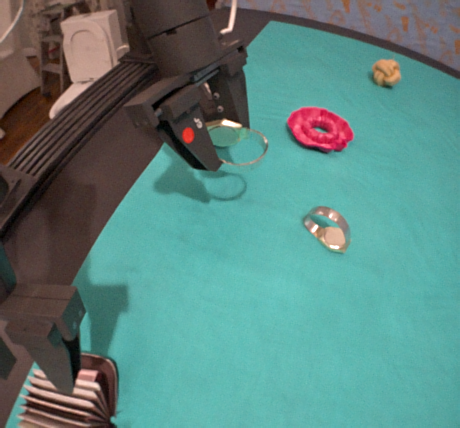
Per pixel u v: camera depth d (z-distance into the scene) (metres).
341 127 0.481
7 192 0.342
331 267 0.327
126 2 0.467
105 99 0.496
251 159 0.433
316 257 0.335
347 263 0.328
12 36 1.670
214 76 0.242
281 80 0.596
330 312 0.295
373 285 0.313
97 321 0.285
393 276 0.318
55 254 0.333
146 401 0.233
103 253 0.336
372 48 0.802
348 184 0.410
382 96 0.587
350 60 0.706
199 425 0.226
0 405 0.210
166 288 0.312
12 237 0.345
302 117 0.491
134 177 0.412
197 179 0.409
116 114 0.513
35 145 0.423
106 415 0.217
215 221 0.367
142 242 0.346
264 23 0.875
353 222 0.368
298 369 0.259
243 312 0.297
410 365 0.252
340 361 0.262
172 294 0.308
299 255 0.337
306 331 0.284
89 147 0.456
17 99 2.011
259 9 1.001
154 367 0.257
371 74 0.659
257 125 0.485
